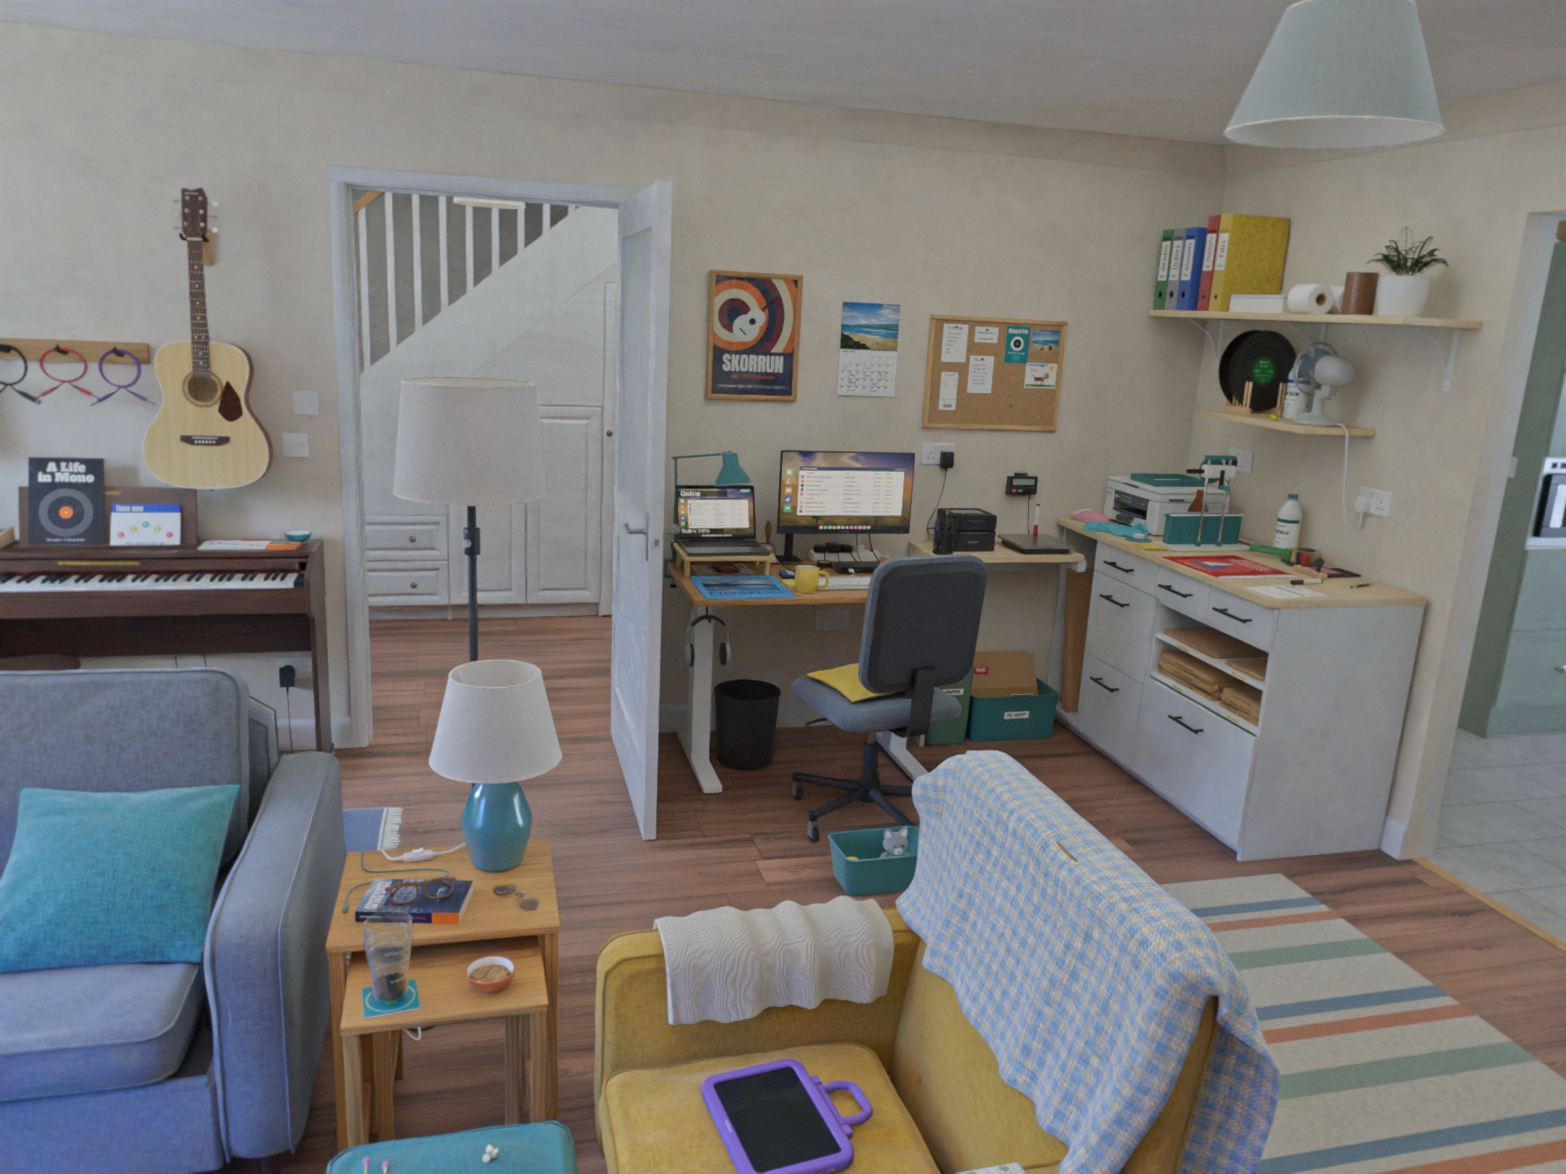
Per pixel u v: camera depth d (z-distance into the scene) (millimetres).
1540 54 2902
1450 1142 2505
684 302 4274
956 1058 1888
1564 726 5256
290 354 3970
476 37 3341
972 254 4517
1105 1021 1541
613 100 4000
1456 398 3623
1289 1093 2639
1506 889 3691
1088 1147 1503
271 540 4054
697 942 2007
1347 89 1980
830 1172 1739
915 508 4718
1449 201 3639
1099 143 4481
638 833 3765
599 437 6048
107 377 3843
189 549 3864
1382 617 3694
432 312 6571
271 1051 2073
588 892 3375
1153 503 4546
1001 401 4688
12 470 3837
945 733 4673
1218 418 4327
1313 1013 2956
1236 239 4293
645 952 2006
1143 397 4865
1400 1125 2551
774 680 4742
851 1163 1758
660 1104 1887
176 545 3869
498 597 6115
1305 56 2026
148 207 3754
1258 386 4288
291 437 4028
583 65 3664
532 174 4031
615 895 3366
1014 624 4971
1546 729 5231
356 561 4184
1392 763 3856
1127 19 2775
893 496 4423
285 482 4067
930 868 2120
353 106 3836
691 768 4314
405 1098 2477
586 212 5759
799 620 4706
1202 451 4896
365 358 5659
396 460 2518
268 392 3982
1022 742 4756
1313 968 3166
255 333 3926
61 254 3723
